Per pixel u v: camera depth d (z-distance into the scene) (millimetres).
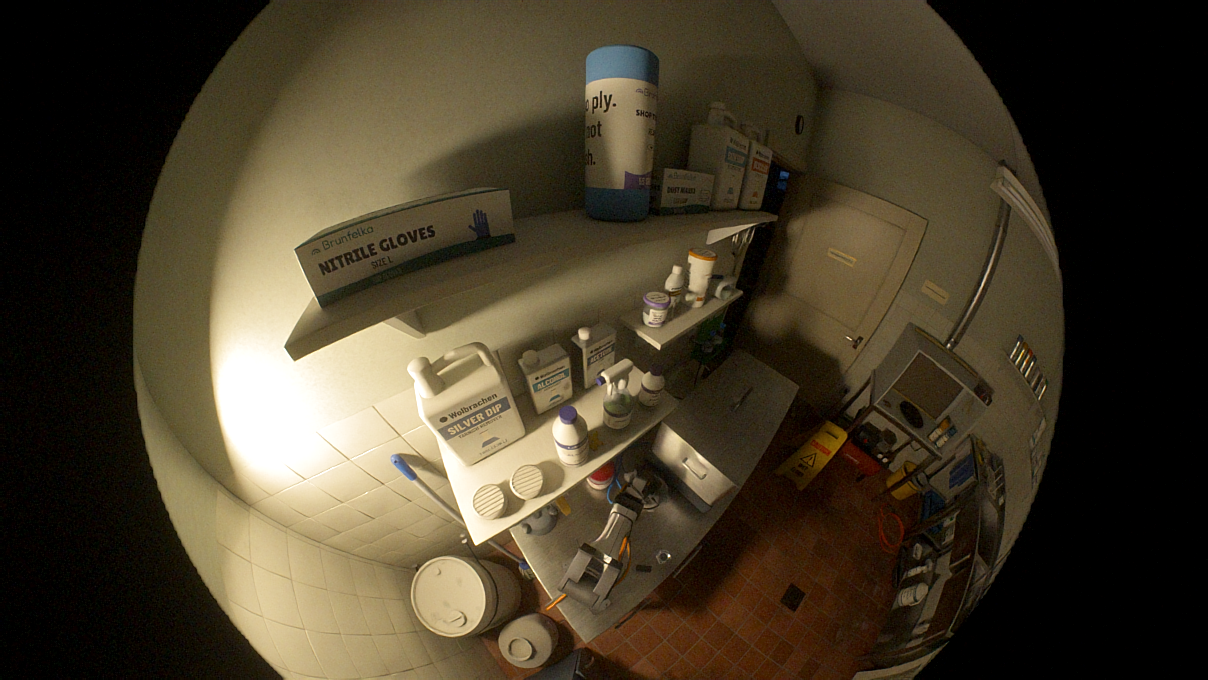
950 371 649
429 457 554
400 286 200
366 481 442
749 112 661
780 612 783
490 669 548
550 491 458
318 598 205
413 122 236
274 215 159
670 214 467
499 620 705
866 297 1268
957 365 677
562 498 484
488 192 240
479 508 394
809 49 595
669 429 739
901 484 950
